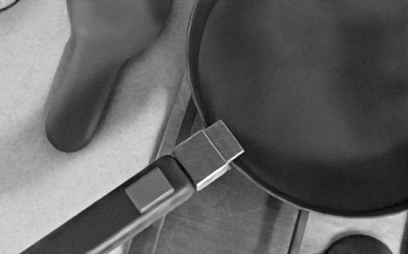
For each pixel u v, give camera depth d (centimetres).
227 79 50.7
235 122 49.6
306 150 49.1
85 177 53.3
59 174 53.3
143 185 42.1
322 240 51.5
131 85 55.9
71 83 54.6
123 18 57.4
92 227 41.8
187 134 51.6
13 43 57.0
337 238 51.6
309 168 48.7
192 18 47.6
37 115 54.9
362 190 48.2
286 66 51.2
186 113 52.1
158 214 42.7
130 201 42.4
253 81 50.7
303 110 50.1
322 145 49.2
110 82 54.9
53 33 57.3
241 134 49.4
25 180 53.0
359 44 52.0
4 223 51.8
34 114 54.9
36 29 57.4
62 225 42.0
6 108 55.0
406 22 52.8
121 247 51.6
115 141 54.3
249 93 50.4
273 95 50.4
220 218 51.9
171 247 51.1
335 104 50.3
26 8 58.1
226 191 52.6
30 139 54.2
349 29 52.4
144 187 42.1
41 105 55.2
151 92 55.8
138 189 42.0
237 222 51.9
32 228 51.8
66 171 53.4
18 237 51.5
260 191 52.7
